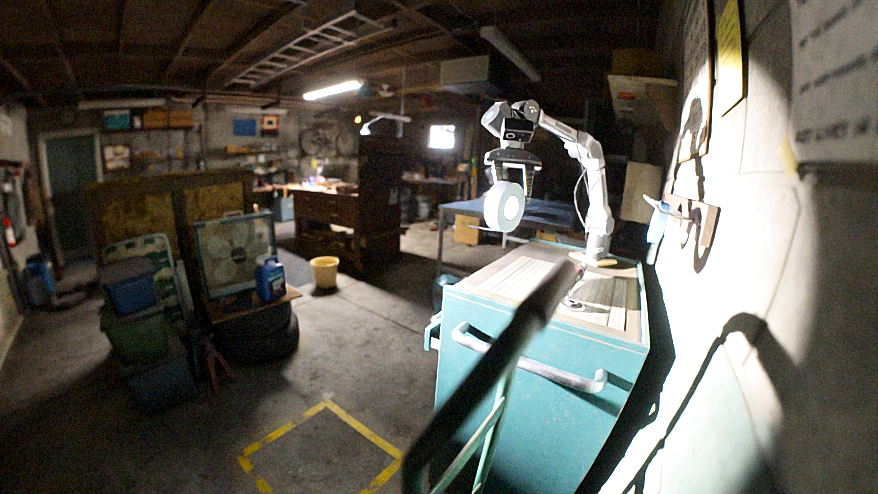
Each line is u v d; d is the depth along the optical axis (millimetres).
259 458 1113
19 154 1795
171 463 950
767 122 208
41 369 1119
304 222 4639
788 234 167
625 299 685
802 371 114
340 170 7349
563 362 568
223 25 2017
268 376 1665
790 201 166
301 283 3045
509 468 718
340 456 1204
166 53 2136
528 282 777
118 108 3111
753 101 240
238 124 4963
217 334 1618
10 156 1549
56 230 2721
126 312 1057
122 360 1044
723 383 233
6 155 1449
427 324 2425
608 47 2102
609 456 660
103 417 1028
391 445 1295
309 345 2030
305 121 6168
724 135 358
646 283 1075
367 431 1366
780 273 175
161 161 3974
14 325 1324
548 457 636
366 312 2559
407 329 2337
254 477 1013
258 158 5521
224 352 1668
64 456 717
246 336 1647
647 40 1880
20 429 682
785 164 165
